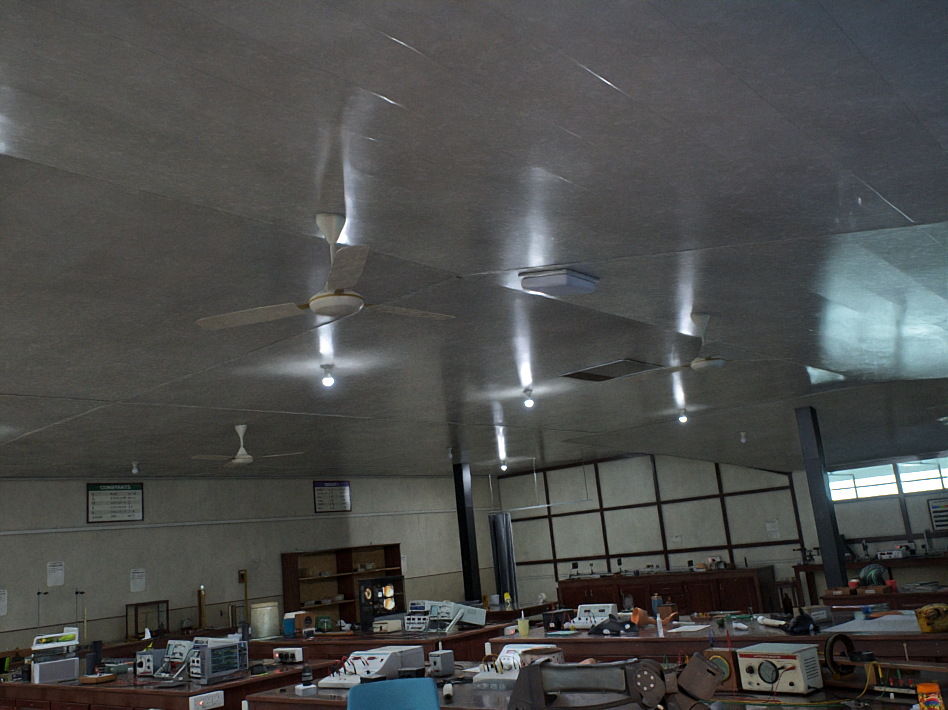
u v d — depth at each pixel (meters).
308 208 3.282
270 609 9.166
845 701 3.207
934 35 1.692
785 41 1.746
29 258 3.698
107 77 2.114
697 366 5.289
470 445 12.069
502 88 2.053
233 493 12.901
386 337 5.637
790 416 11.199
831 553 10.440
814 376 9.024
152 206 3.304
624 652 5.980
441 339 5.839
